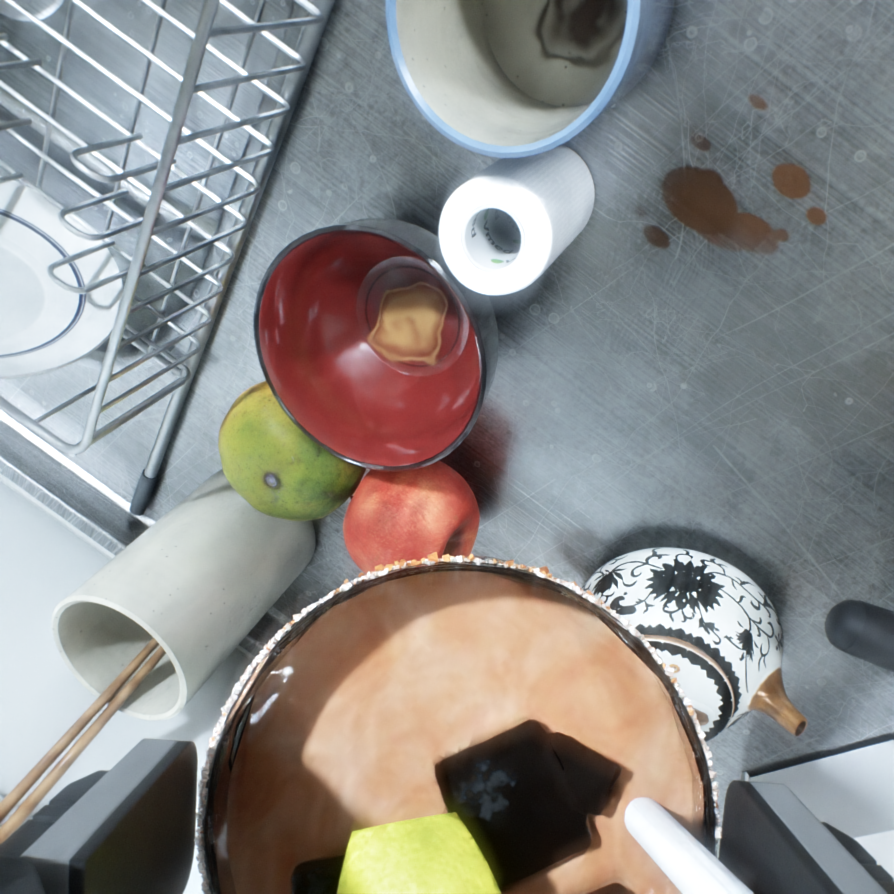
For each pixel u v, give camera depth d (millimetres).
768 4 308
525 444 442
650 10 266
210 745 125
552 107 341
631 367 399
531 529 469
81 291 415
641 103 339
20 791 426
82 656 458
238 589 458
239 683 127
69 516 562
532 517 464
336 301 411
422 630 143
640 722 139
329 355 421
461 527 440
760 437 394
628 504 438
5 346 401
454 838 122
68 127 648
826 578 420
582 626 142
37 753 466
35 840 96
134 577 424
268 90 378
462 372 408
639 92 337
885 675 437
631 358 396
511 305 404
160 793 107
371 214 405
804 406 379
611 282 381
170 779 110
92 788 101
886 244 334
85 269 444
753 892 109
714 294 368
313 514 452
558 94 343
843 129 319
